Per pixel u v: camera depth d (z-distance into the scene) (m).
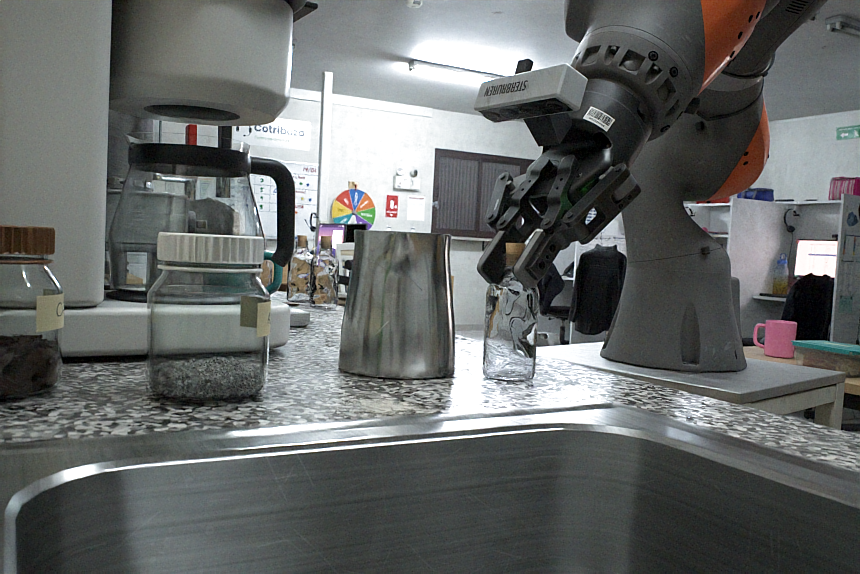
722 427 0.438
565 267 7.929
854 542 0.305
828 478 0.335
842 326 4.777
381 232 0.542
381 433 0.378
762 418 0.469
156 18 0.570
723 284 1.235
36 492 0.276
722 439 0.395
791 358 2.040
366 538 0.365
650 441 0.404
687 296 1.216
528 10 4.881
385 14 5.122
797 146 7.983
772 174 8.248
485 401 0.481
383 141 8.360
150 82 0.577
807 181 7.878
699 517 0.374
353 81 7.341
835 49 5.366
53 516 0.285
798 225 5.772
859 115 7.388
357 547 0.363
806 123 7.893
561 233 0.546
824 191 7.709
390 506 0.371
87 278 0.538
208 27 0.577
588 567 0.416
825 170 7.701
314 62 6.623
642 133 0.590
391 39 5.750
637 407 0.485
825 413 1.265
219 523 0.331
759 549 0.343
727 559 0.358
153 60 0.572
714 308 1.220
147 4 0.570
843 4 4.423
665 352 1.206
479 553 0.396
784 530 0.333
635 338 1.240
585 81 0.534
